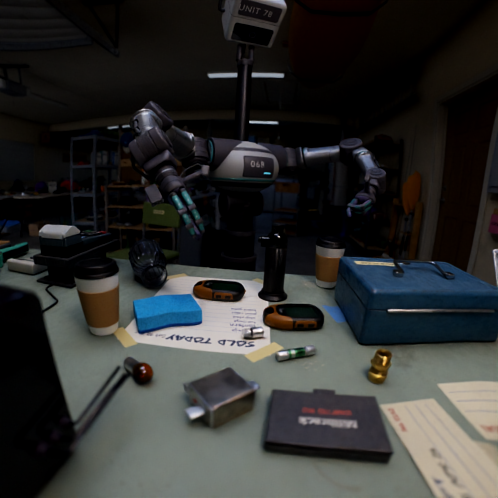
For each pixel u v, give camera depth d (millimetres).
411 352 347
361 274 412
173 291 538
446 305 347
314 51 2163
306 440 199
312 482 174
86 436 198
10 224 4475
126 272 625
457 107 2294
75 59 3110
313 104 5454
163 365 314
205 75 4058
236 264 976
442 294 344
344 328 422
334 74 2716
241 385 251
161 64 3526
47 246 504
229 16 754
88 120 6808
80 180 8872
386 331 361
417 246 3005
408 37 2374
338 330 416
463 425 221
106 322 352
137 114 525
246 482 174
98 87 4292
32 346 148
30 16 1707
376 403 238
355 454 189
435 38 2342
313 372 315
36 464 151
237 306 490
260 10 723
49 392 160
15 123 5859
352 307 419
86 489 161
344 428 210
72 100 4898
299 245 4383
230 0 739
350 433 204
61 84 3957
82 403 233
